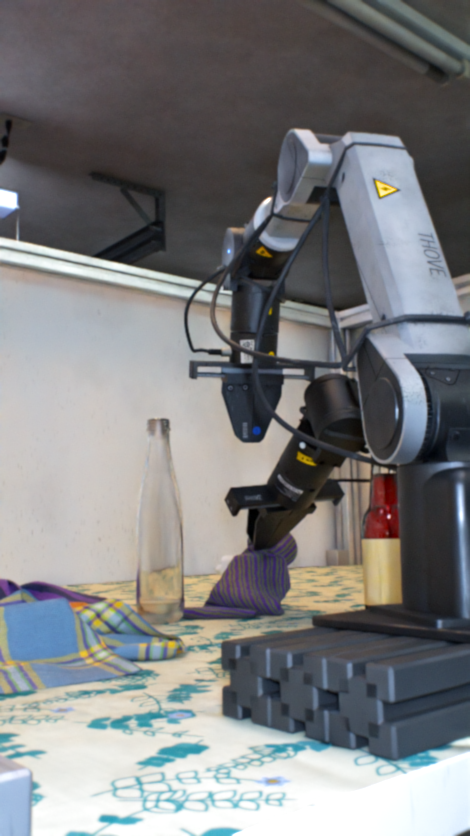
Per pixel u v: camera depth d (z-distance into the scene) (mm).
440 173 3332
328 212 621
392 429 474
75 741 392
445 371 488
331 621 479
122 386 1573
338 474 1902
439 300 529
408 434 464
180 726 416
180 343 1675
